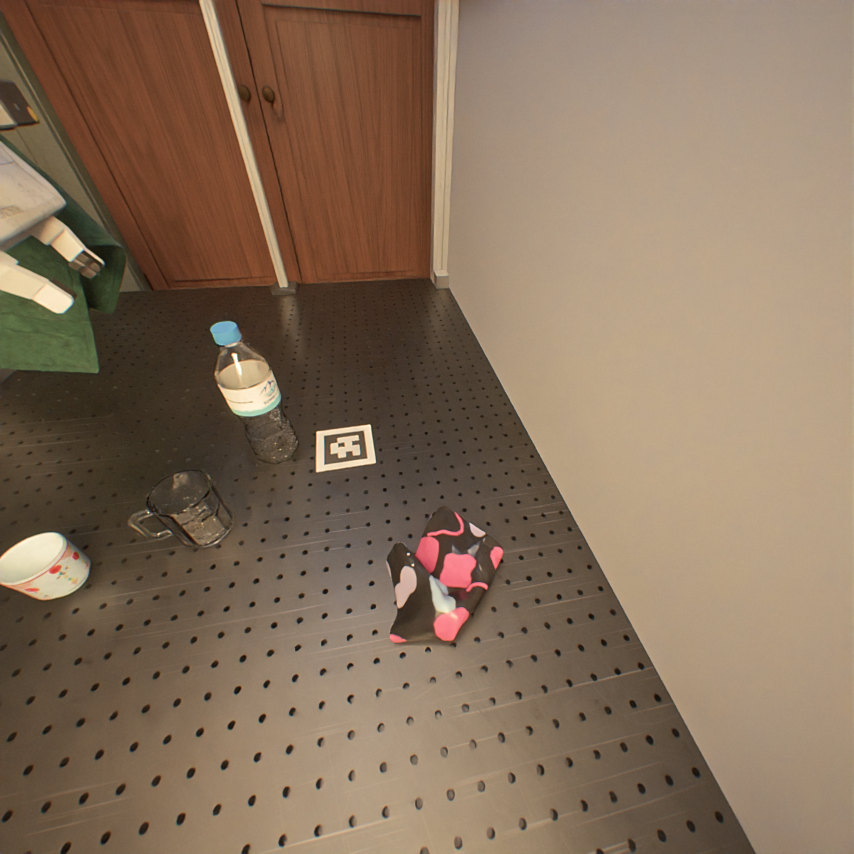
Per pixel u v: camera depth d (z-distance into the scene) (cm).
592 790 27.7
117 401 59.5
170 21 82.8
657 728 30.5
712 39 22.1
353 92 97.1
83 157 95.1
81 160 99.7
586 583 39.5
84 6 79.3
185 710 30.5
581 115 35.1
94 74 86.0
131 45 84.1
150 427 55.3
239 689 32.5
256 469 49.8
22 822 25.7
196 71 88.9
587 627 36.2
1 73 82.9
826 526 19.2
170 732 29.5
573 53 35.2
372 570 39.8
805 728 21.3
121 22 81.5
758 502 22.5
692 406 26.5
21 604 36.3
